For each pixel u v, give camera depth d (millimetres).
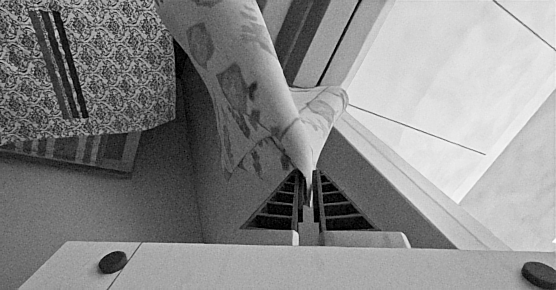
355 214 104
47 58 439
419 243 213
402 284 61
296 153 138
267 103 153
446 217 229
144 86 500
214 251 74
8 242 401
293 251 72
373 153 300
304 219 289
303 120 187
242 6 180
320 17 403
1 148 485
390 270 65
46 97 465
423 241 211
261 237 91
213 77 189
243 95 166
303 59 421
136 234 498
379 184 256
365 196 267
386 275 64
